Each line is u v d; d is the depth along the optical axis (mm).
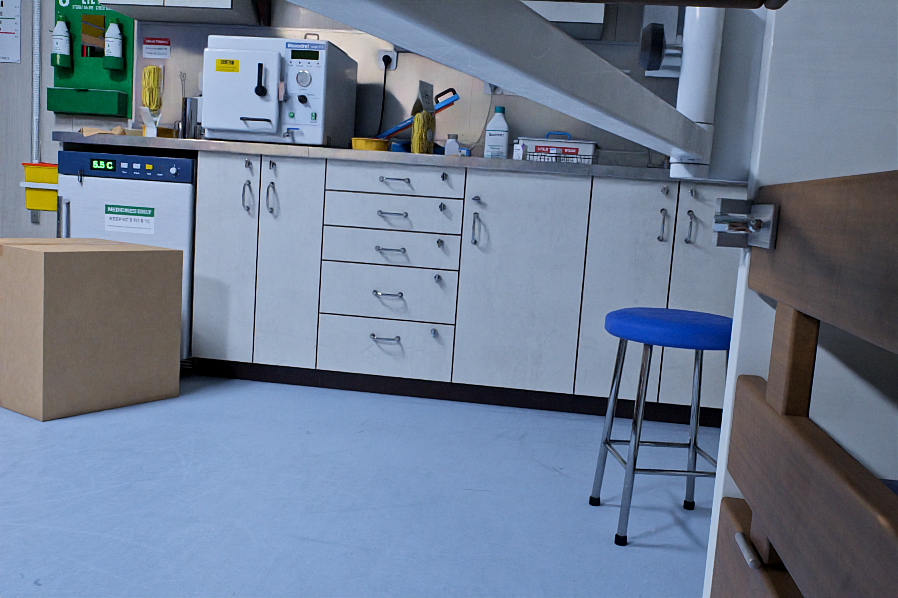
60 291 2573
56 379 2599
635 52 3488
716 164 723
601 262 3020
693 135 640
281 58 3109
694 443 2165
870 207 424
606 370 3059
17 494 1989
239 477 2209
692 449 2169
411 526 1960
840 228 468
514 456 2560
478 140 3588
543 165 2984
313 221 3153
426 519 2009
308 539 1847
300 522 1938
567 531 1995
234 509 1989
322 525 1929
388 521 1980
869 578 385
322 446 2527
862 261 429
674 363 3022
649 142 563
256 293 3215
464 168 3052
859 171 679
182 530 1848
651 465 2565
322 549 1800
